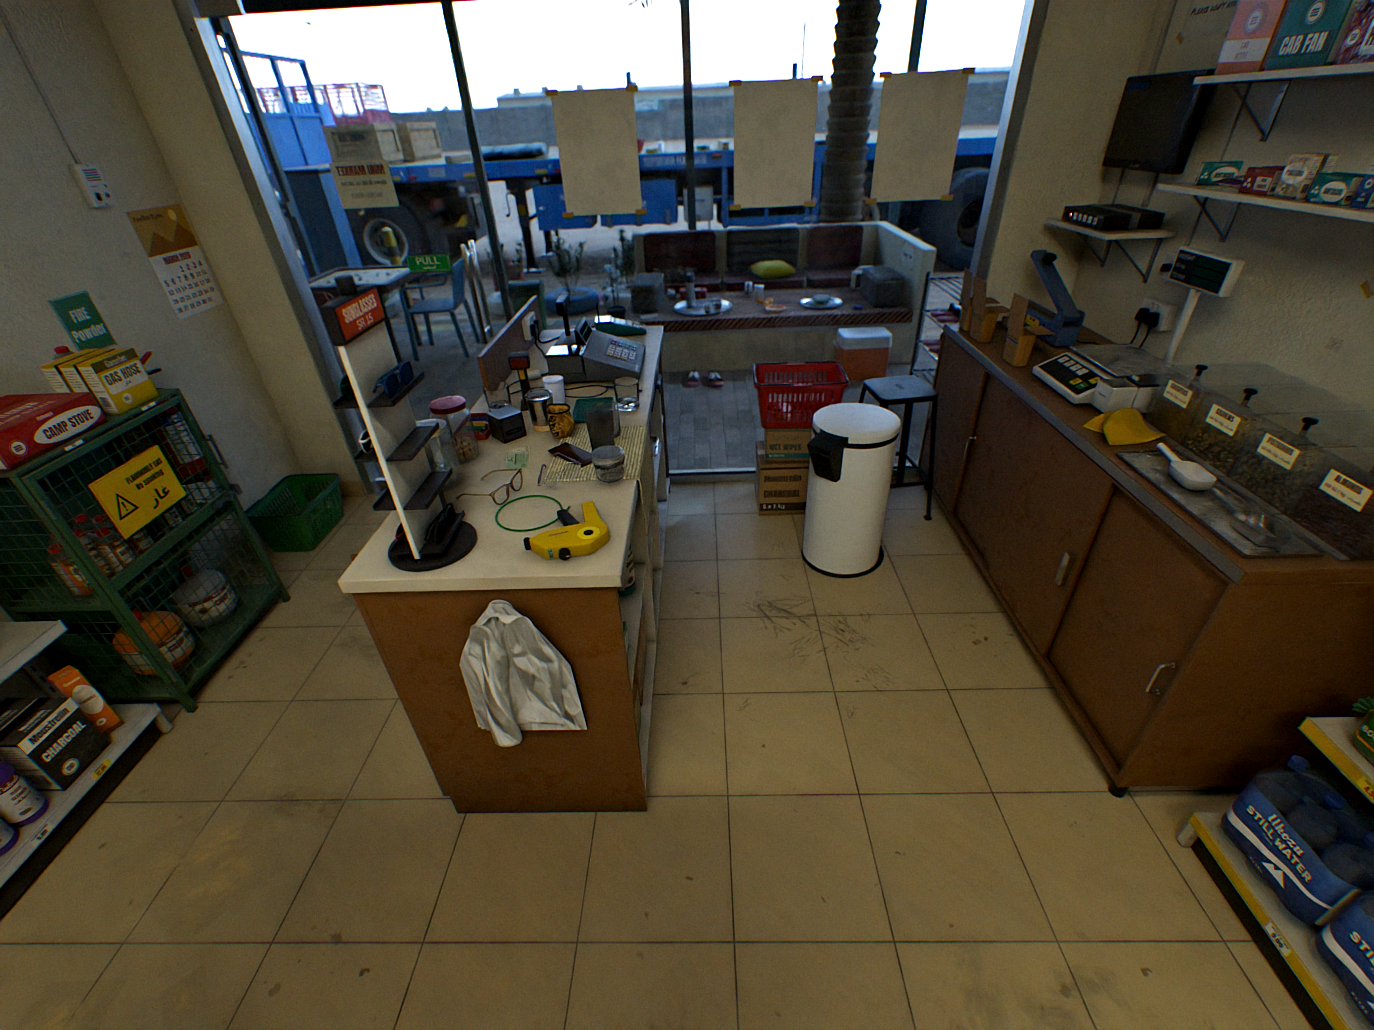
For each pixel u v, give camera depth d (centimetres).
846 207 613.8
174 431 242.6
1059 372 214.6
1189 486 154.6
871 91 567.6
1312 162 151.8
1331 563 130.2
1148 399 190.5
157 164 255.6
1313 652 142.4
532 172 754.3
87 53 227.5
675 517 318.4
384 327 122.4
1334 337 165.7
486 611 136.6
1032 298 285.1
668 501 332.1
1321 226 168.3
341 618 262.9
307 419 325.2
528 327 258.6
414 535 132.6
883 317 475.0
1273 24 161.4
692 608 258.6
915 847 171.0
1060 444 196.8
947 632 240.3
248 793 194.2
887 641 237.7
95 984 151.6
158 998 148.5
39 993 150.5
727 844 174.0
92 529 206.5
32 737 173.3
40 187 210.0
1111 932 151.5
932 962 147.8
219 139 254.5
